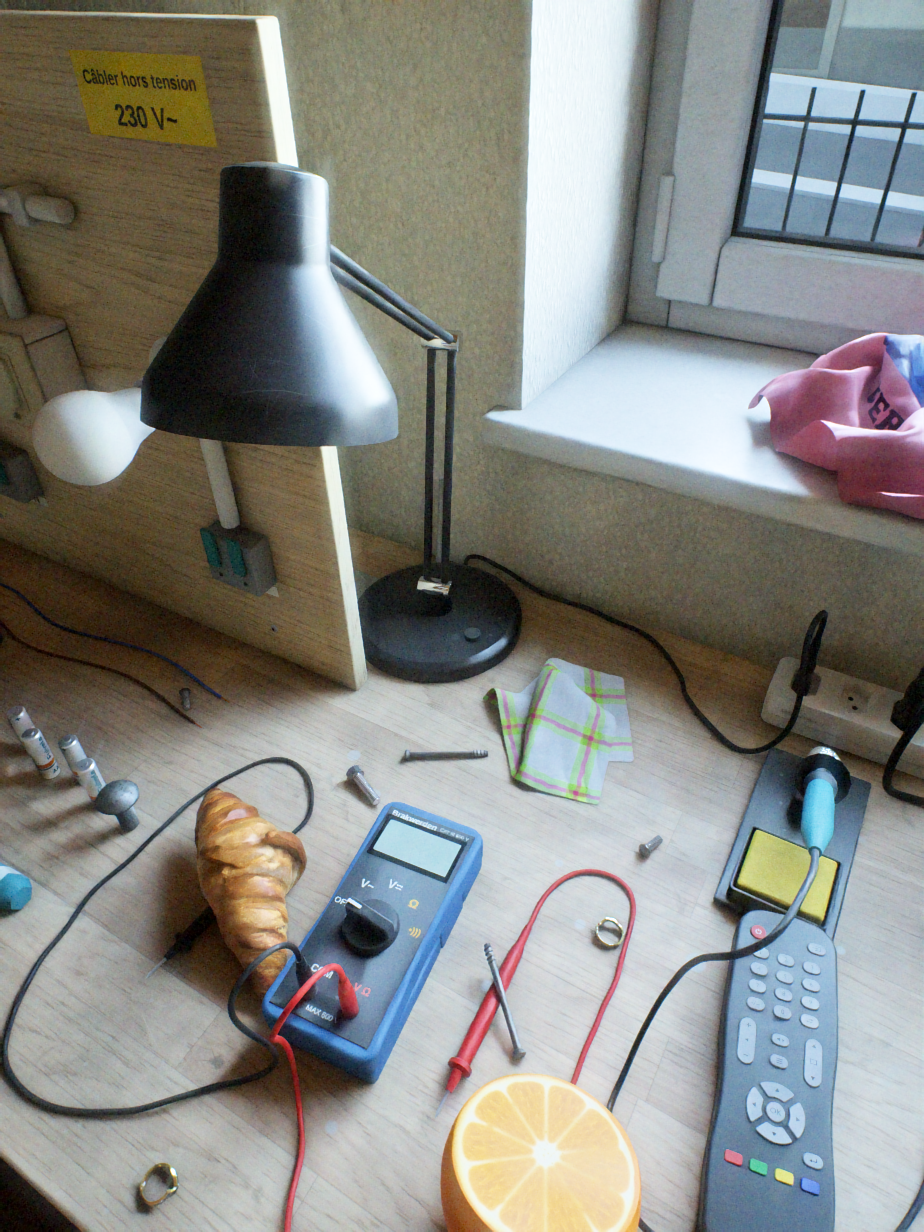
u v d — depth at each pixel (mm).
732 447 693
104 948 557
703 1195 422
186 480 689
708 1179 426
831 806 495
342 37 641
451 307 731
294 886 591
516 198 644
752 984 502
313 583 680
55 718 724
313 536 644
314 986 483
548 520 814
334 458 600
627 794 648
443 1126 470
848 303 776
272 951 436
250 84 444
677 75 760
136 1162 459
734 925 561
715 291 833
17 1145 467
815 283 781
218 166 486
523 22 570
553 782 655
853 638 715
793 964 511
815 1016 487
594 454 707
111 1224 437
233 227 385
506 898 580
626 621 811
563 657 772
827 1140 438
